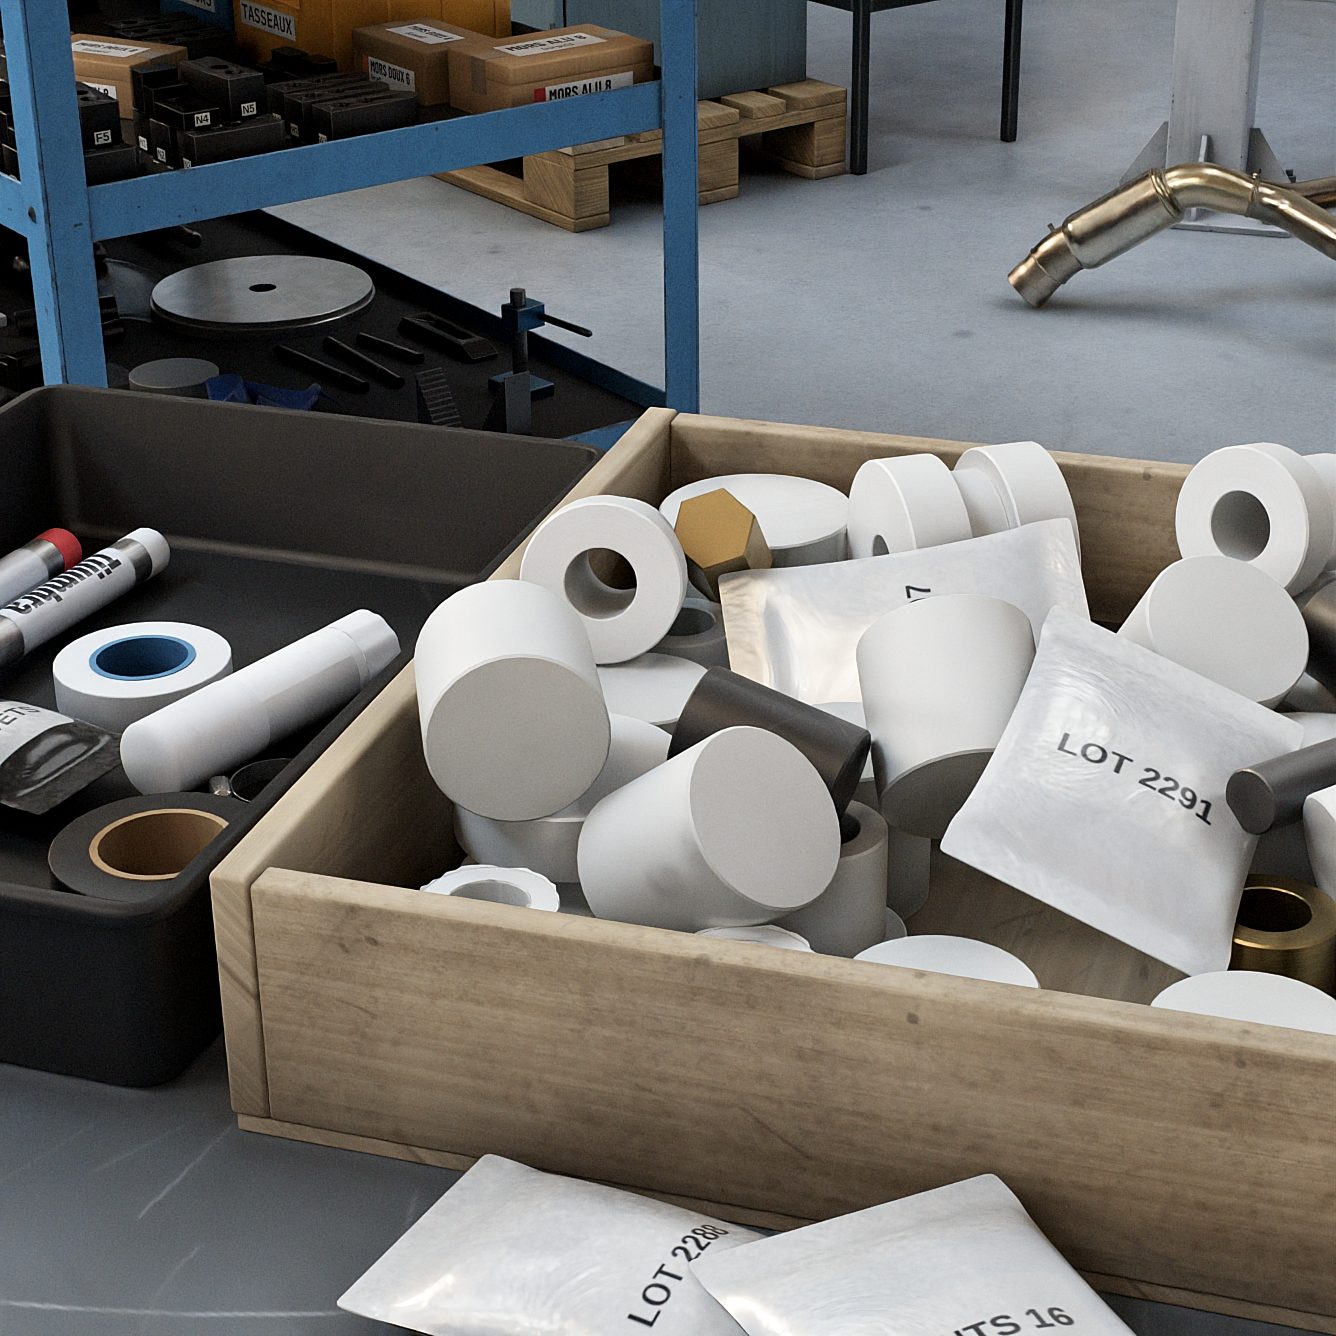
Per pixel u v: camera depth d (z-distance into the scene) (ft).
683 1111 1.969
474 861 2.335
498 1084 2.011
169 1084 2.171
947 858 2.451
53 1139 2.106
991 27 18.159
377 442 3.005
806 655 2.480
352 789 2.171
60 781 2.543
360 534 3.055
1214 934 2.041
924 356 12.247
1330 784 2.118
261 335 9.686
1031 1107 1.875
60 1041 2.157
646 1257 1.828
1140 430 11.384
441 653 2.175
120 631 2.806
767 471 2.849
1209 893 2.060
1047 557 2.504
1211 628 2.322
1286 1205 1.845
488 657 2.119
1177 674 2.250
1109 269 13.374
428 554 3.036
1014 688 2.183
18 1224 2.010
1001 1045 1.861
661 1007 1.936
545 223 14.177
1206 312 12.764
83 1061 2.159
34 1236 1.997
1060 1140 1.879
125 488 3.133
